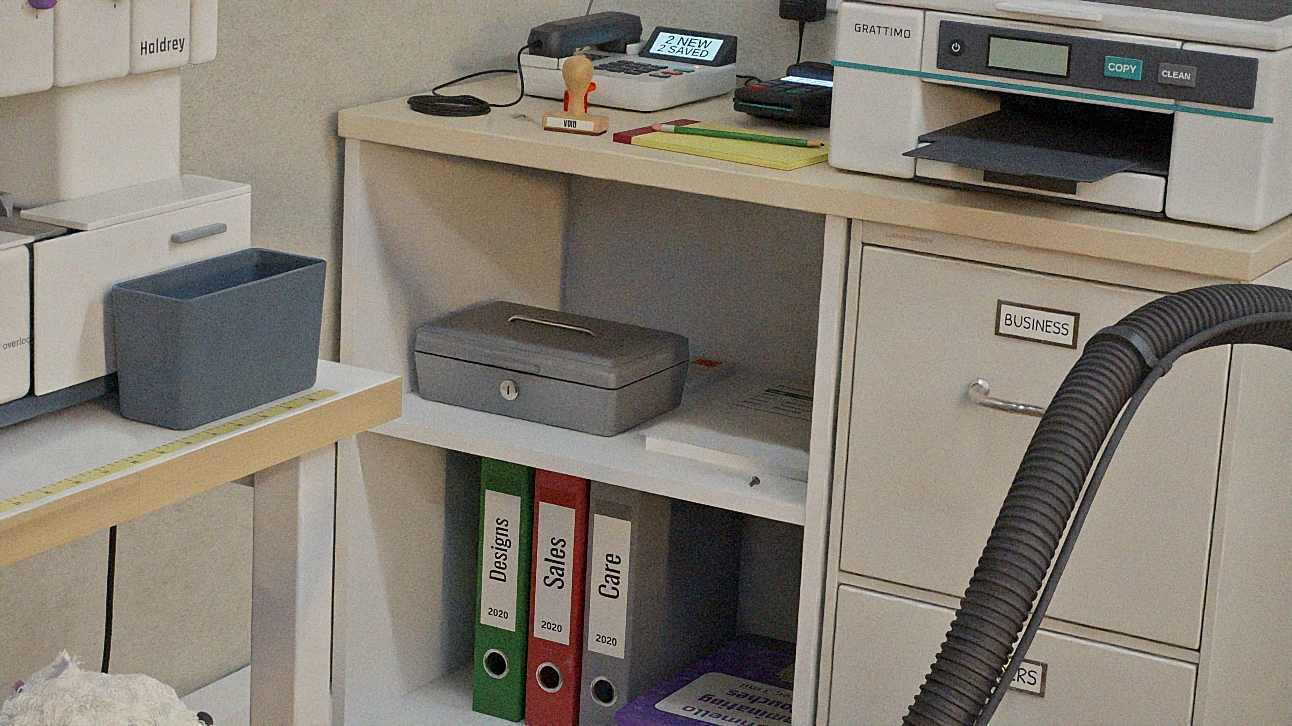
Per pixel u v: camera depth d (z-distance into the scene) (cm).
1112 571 256.4
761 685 303.8
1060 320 253.8
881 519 267.1
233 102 275.0
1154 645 256.2
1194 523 251.5
